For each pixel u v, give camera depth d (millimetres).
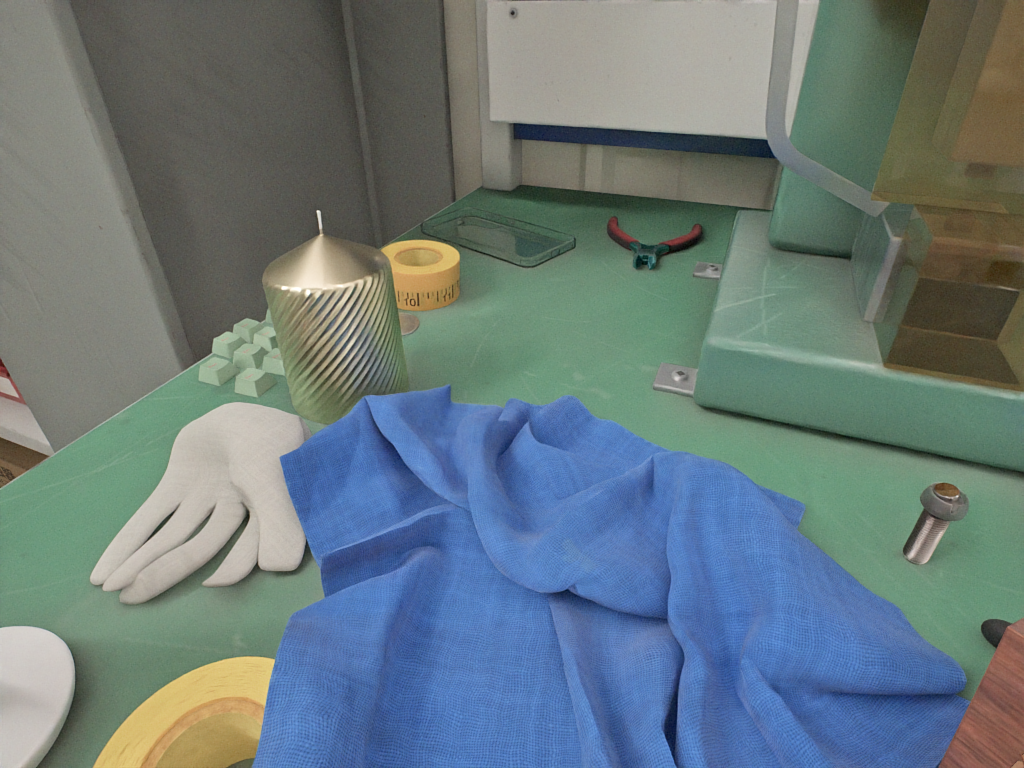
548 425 301
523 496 269
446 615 224
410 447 269
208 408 342
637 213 636
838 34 327
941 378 272
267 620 224
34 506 276
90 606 230
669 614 202
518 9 547
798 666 188
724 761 175
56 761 181
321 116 682
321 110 680
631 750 175
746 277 368
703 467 236
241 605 230
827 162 363
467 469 274
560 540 220
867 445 306
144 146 491
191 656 212
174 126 513
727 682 199
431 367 377
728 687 198
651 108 549
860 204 323
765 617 197
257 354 380
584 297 461
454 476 273
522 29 555
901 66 324
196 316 576
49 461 304
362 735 169
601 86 555
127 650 214
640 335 409
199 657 211
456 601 229
